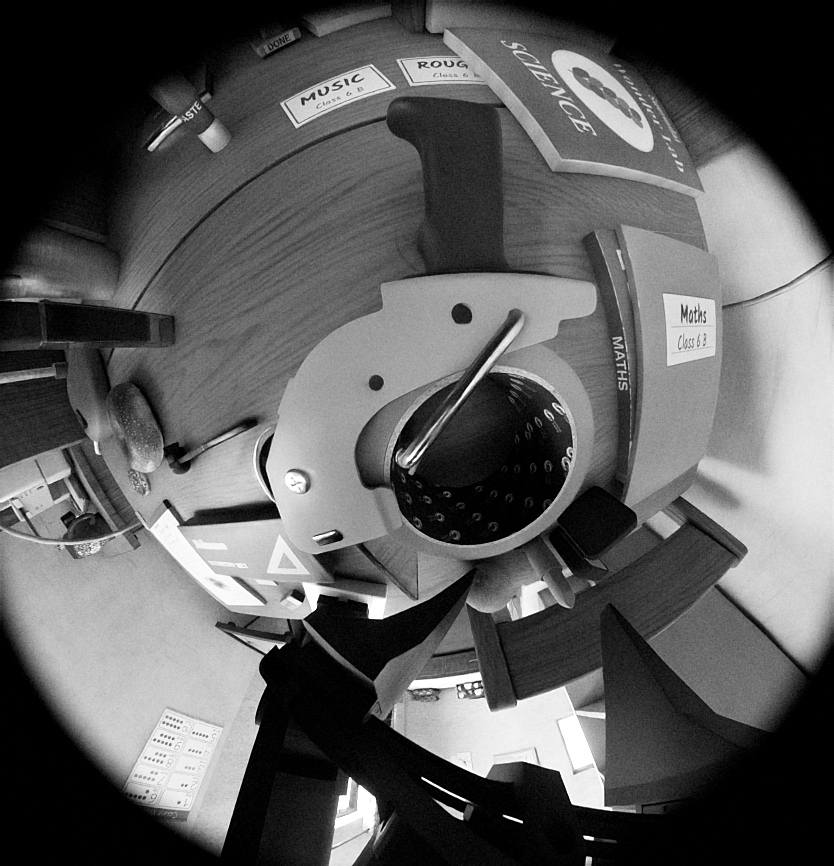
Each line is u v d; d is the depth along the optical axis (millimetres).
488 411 115
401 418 58
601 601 141
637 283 65
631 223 58
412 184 62
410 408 57
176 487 131
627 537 300
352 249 78
